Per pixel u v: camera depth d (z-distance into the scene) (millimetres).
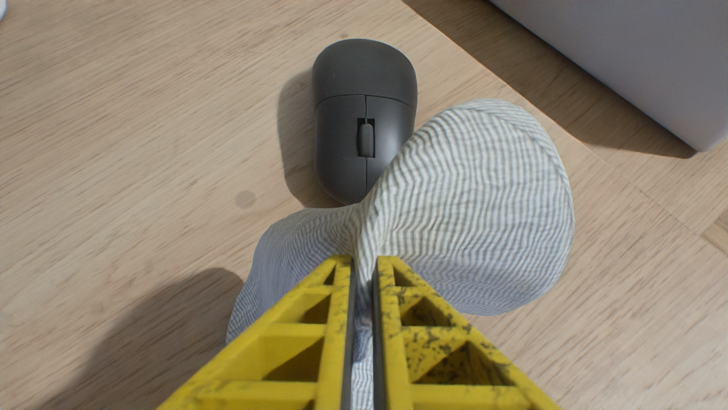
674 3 333
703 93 352
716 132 361
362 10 348
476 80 318
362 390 222
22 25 335
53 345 232
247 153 287
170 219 266
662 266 258
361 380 224
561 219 119
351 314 81
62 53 323
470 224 111
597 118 408
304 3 351
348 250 110
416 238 110
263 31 336
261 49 328
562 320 243
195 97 307
